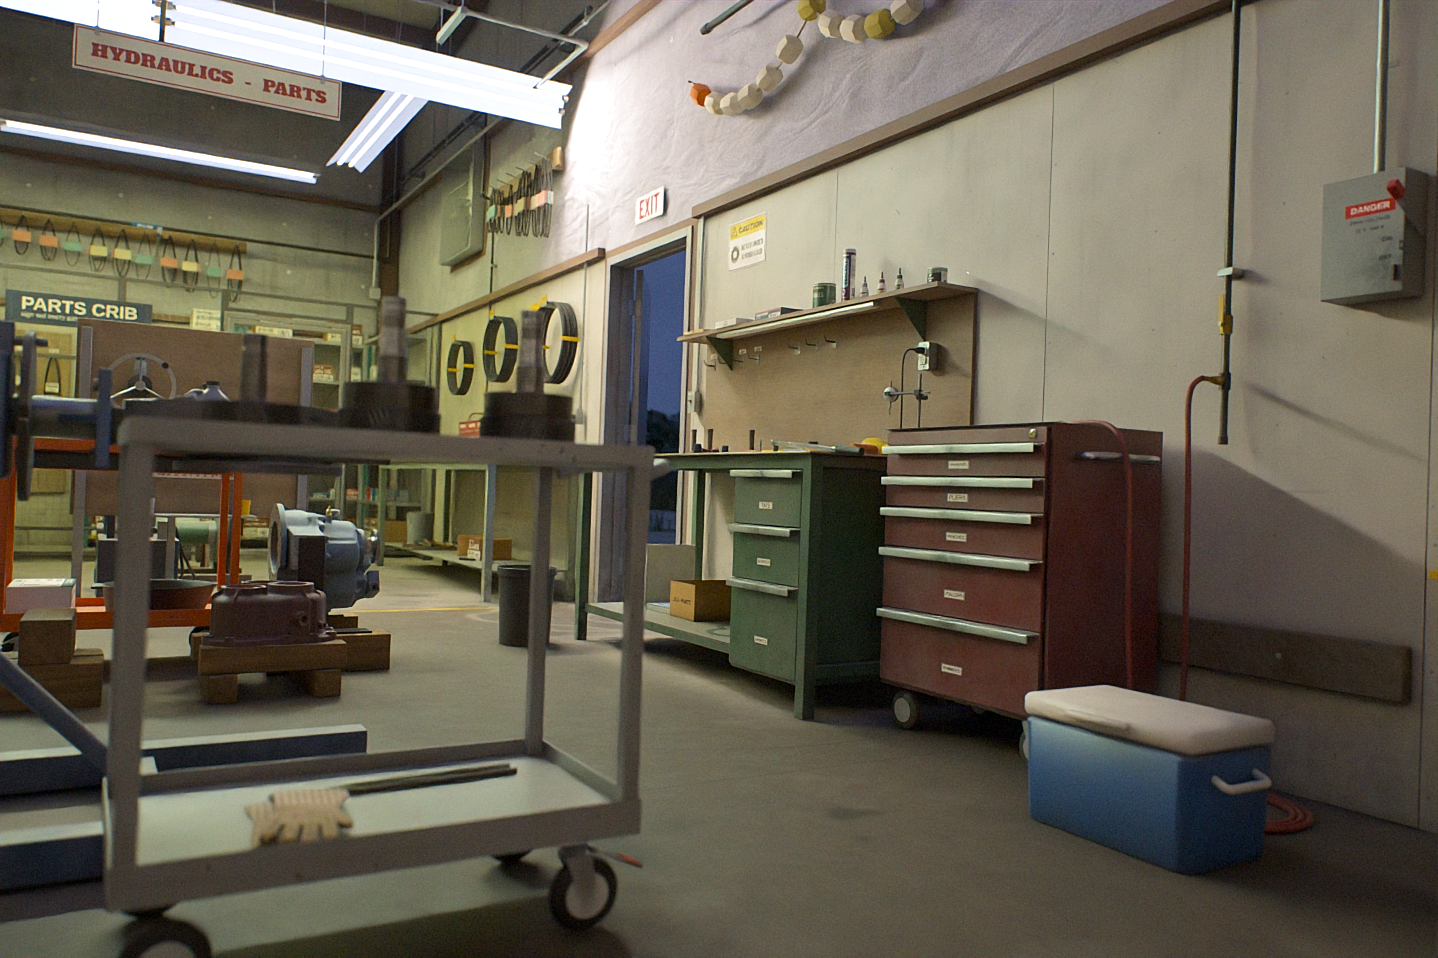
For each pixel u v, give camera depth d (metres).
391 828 1.701
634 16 6.472
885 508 3.445
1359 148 2.754
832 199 4.723
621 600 6.773
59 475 10.015
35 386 2.273
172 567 5.922
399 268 11.419
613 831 1.785
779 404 4.991
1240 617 2.989
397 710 3.473
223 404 1.627
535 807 1.838
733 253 5.435
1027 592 2.959
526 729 2.194
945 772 2.944
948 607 3.226
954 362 3.990
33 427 2.156
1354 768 2.708
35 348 2.207
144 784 1.849
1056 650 2.932
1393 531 2.648
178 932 1.492
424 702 3.612
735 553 3.969
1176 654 3.118
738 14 5.501
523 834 1.704
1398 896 2.118
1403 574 2.624
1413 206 2.575
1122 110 3.398
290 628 3.646
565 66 7.379
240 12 6.199
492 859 2.139
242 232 10.850
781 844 2.294
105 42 5.450
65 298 8.374
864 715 3.663
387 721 3.312
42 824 2.249
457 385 9.307
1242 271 3.015
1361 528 2.715
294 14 9.700
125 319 8.586
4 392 2.065
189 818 1.713
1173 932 1.898
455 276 9.629
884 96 4.440
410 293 10.971
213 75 5.708
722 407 5.439
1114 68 3.431
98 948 1.681
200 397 4.117
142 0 5.964
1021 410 3.719
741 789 2.704
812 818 2.485
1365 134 2.742
